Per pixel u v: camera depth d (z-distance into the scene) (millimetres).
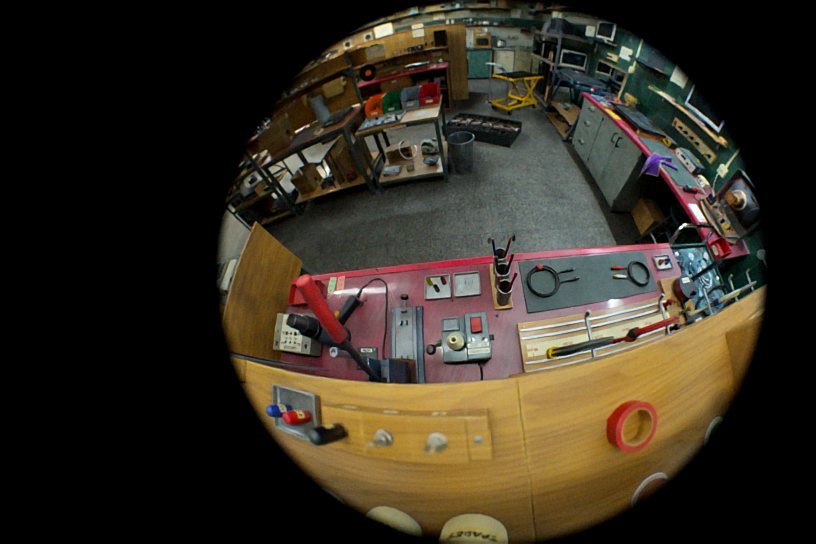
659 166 1079
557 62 2137
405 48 1997
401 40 1881
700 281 707
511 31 3092
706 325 195
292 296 571
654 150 1170
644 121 1317
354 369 498
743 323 168
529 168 2148
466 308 593
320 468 116
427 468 137
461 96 3110
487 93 3360
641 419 153
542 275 639
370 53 1818
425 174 1889
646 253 688
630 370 179
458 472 137
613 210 1900
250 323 432
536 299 605
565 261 662
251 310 448
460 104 3051
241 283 411
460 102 3104
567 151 2359
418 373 491
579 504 114
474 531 86
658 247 703
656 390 166
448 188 1986
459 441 125
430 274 638
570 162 2245
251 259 467
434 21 2626
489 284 627
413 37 1885
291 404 144
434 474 134
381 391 169
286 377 160
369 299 597
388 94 1472
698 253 779
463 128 2300
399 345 516
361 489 114
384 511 98
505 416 164
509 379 180
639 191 1644
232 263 556
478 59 3478
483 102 3089
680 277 577
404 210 1861
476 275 636
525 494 125
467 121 2419
